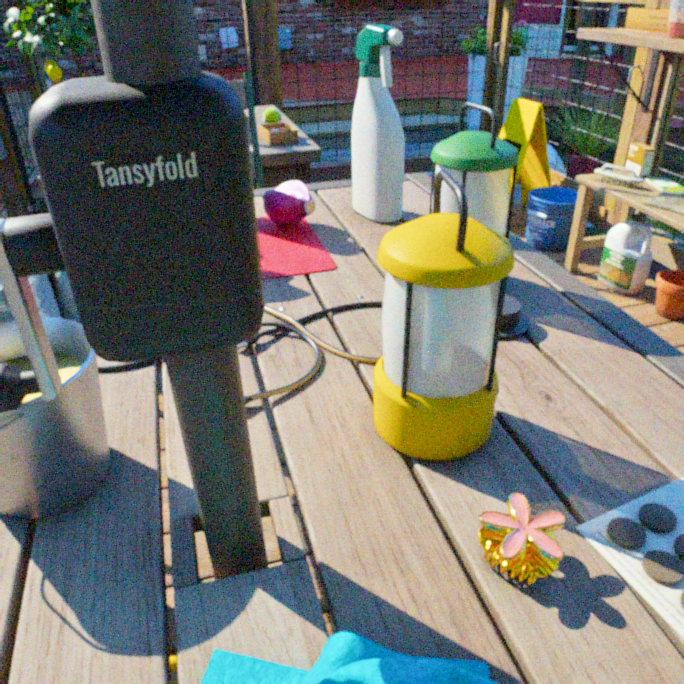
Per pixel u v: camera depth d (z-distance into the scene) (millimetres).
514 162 588
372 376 532
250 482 341
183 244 236
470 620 326
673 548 361
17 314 254
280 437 470
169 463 440
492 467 430
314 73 8002
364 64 788
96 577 354
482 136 593
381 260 386
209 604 338
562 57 9086
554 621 324
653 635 313
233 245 244
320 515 395
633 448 443
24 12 2119
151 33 206
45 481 377
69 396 362
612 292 2253
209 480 325
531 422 473
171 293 246
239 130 224
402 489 414
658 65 2114
